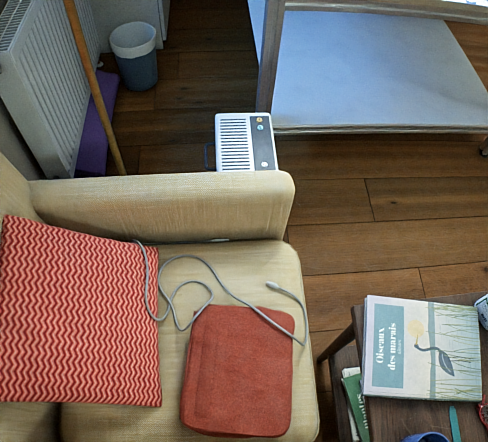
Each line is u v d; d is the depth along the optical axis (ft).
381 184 5.515
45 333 2.300
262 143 3.837
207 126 5.888
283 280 3.280
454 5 3.479
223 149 3.787
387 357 2.639
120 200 2.987
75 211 3.010
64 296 2.460
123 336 2.644
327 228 5.142
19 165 4.117
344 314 4.596
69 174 4.649
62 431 2.640
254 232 3.492
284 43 5.739
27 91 3.487
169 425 2.680
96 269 2.686
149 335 2.808
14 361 2.155
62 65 4.352
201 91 6.241
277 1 3.486
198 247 3.416
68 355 2.343
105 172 5.325
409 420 2.490
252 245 3.445
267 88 4.441
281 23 3.663
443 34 6.172
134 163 5.517
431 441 2.329
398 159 5.749
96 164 5.210
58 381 2.272
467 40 7.434
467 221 5.282
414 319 2.777
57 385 2.264
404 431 2.453
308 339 3.175
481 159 5.852
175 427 2.676
